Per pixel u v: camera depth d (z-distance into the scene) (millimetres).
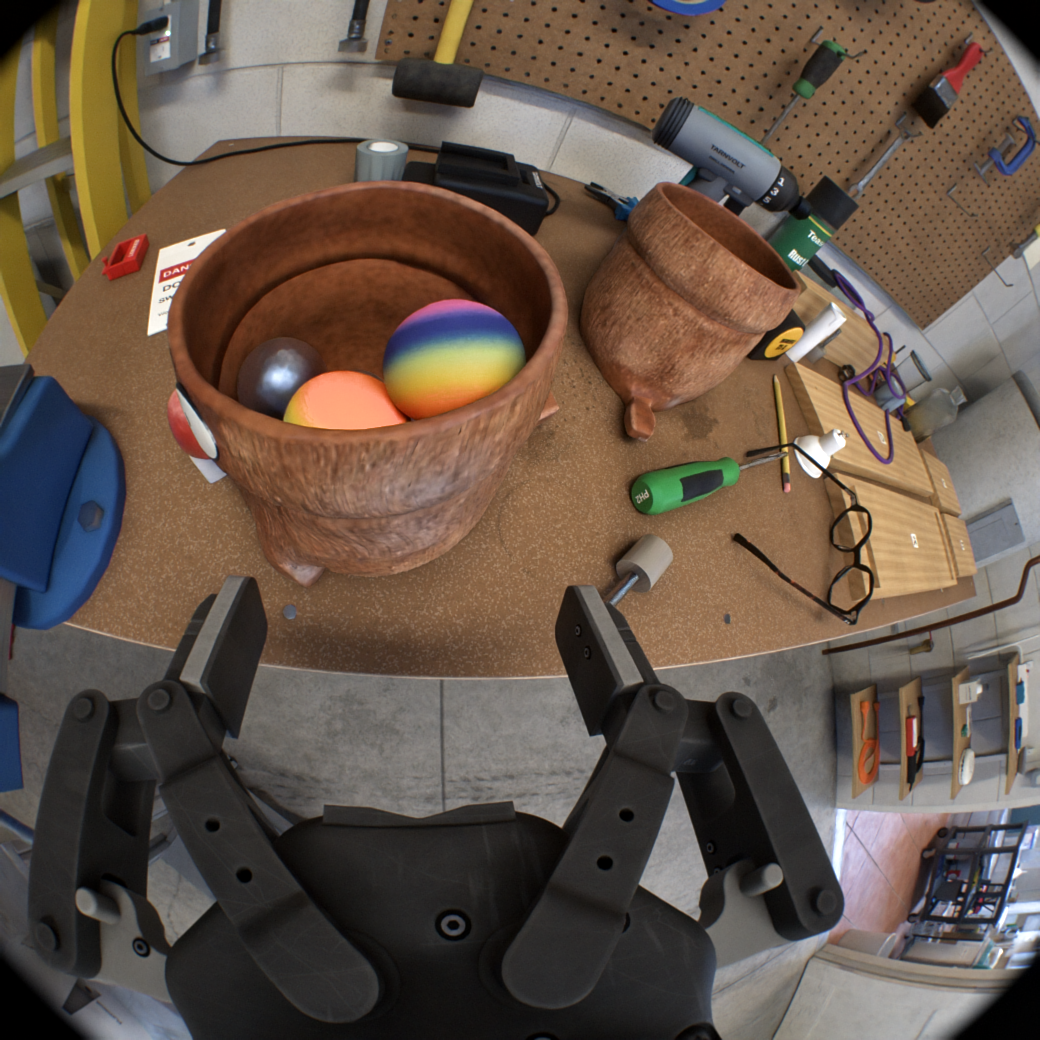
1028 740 472
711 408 357
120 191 249
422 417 138
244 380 142
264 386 142
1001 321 516
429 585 222
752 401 388
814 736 1298
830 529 358
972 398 837
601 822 50
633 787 56
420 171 341
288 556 159
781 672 1360
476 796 924
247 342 152
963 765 624
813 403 407
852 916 961
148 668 765
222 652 72
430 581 223
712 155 251
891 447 460
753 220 523
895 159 307
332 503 108
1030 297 396
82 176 175
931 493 502
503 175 319
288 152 350
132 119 205
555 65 311
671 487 265
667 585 268
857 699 1140
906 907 1020
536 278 141
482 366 124
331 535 140
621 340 288
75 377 184
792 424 402
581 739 1064
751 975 778
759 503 330
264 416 85
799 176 405
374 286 186
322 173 344
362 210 142
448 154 333
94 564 149
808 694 1364
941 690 914
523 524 253
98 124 145
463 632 218
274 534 147
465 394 127
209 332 122
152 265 237
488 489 165
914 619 1109
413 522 143
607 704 87
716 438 342
